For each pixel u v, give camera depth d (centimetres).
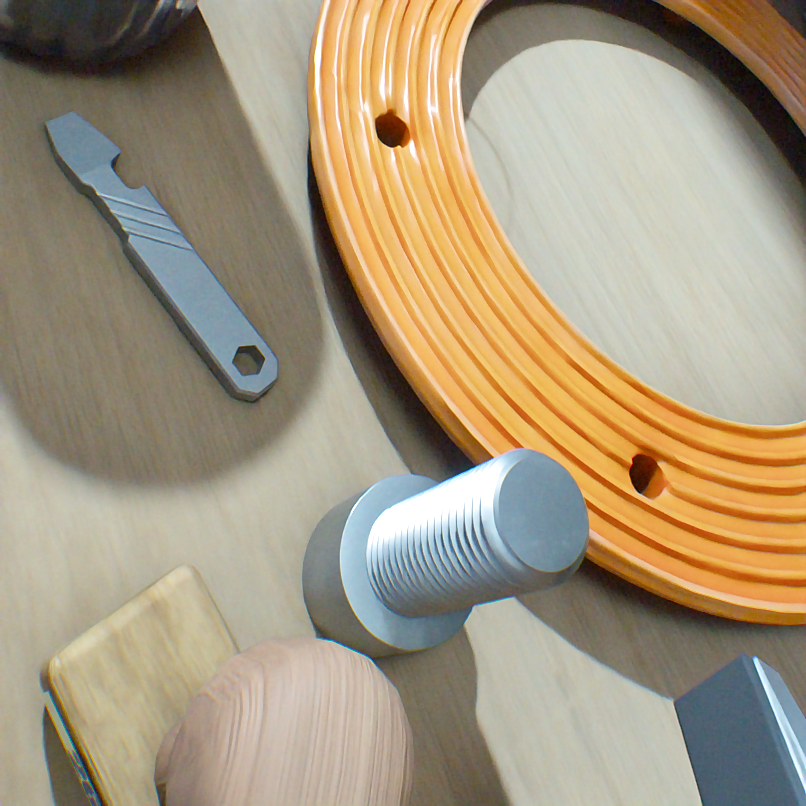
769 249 29.6
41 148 18.7
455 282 19.7
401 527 14.6
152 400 17.0
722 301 26.9
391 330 18.3
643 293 25.4
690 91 32.8
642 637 19.3
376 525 15.7
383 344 18.5
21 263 17.2
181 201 19.7
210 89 21.8
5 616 14.0
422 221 20.2
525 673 17.5
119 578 15.0
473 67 27.3
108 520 15.4
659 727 18.3
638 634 19.2
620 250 25.9
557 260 24.4
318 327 19.6
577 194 26.4
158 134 20.4
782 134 34.3
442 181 21.4
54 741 13.4
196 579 14.1
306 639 10.5
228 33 23.2
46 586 14.5
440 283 19.7
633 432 19.7
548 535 12.4
